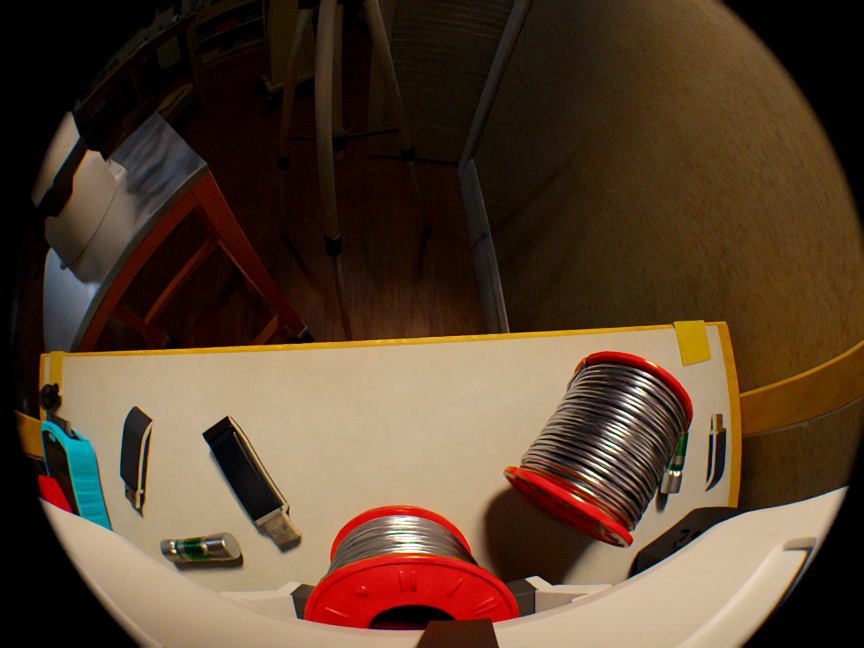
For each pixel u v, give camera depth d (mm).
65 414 66
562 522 119
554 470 86
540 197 571
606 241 398
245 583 83
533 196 598
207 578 77
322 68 237
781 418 113
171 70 1108
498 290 822
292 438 112
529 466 95
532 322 658
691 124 187
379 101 797
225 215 297
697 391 155
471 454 123
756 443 152
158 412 98
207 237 854
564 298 528
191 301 782
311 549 98
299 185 974
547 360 141
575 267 486
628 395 87
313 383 120
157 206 191
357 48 1420
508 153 684
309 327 838
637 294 347
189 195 224
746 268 173
